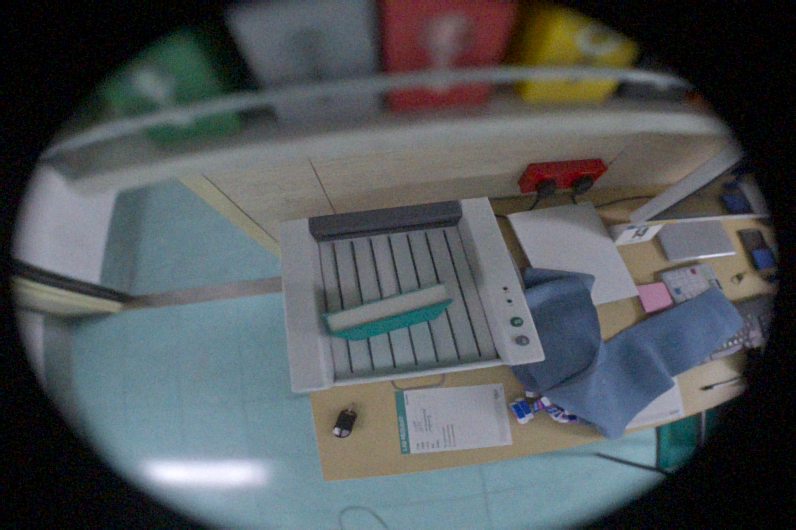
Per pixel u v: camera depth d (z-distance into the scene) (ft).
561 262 2.296
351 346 1.709
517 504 3.679
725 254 2.313
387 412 2.016
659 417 1.920
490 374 2.086
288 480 3.883
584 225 2.382
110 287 4.554
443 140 0.603
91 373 4.454
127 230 5.132
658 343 2.091
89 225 4.313
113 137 0.583
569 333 2.010
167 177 0.591
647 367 1.989
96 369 4.479
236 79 0.551
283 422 4.180
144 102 0.446
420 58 0.453
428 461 1.893
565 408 1.775
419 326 1.738
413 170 2.025
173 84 0.427
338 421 1.949
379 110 0.561
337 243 1.942
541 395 2.022
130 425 4.156
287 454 4.017
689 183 1.561
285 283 1.666
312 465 3.958
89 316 4.813
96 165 0.555
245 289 4.918
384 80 0.452
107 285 4.499
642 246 2.398
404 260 1.887
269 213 2.342
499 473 3.853
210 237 5.287
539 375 1.862
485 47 0.439
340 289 1.823
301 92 0.451
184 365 4.495
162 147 0.561
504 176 2.236
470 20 0.388
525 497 3.711
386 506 3.737
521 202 2.572
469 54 0.452
